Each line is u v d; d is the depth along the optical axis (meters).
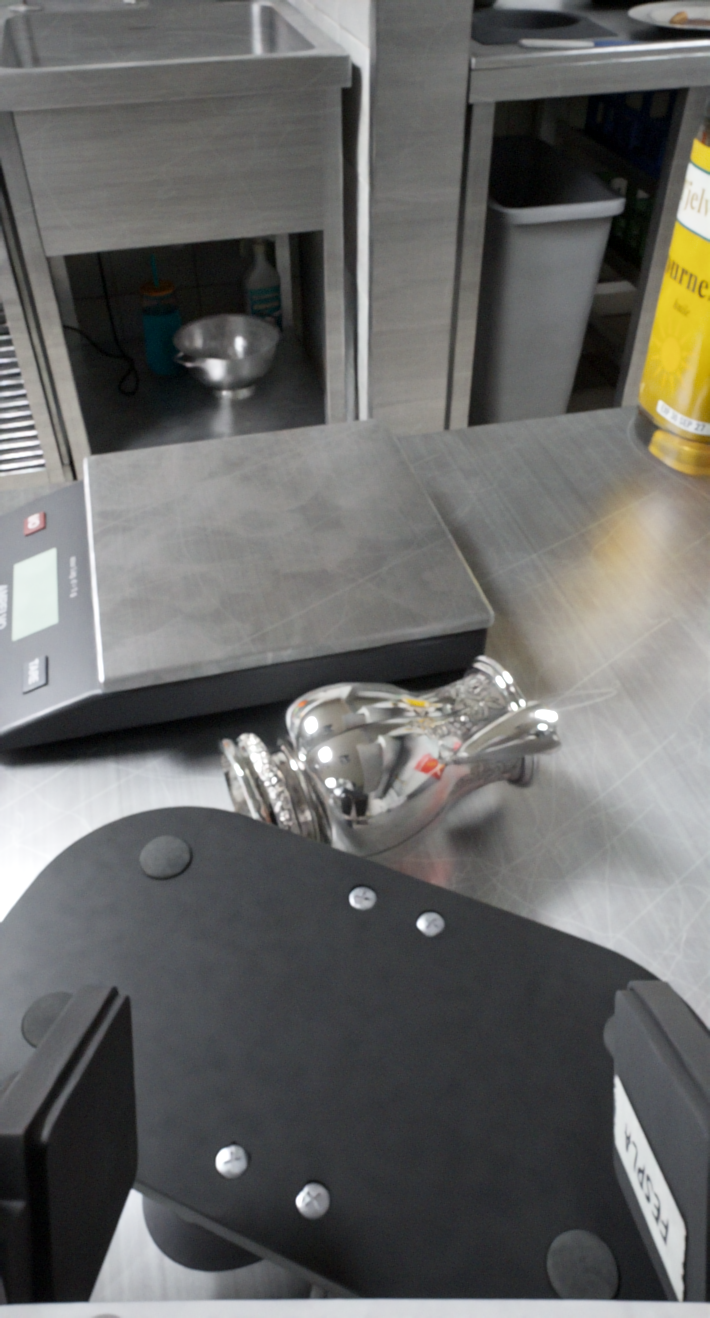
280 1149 0.157
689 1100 0.107
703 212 0.496
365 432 0.541
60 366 1.758
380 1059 0.168
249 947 0.184
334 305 1.805
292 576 0.444
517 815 0.392
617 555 0.523
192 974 0.180
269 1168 0.155
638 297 1.908
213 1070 0.166
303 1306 0.070
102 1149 0.123
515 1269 0.144
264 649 0.407
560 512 0.554
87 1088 0.117
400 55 1.450
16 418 1.812
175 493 0.497
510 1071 0.166
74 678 0.415
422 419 1.909
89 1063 0.118
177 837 0.202
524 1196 0.152
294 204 1.645
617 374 2.617
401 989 0.178
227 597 0.433
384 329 1.755
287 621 0.420
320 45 1.550
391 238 1.641
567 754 0.416
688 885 0.366
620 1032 0.135
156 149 1.534
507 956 0.183
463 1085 0.165
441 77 1.485
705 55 1.565
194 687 0.414
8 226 1.617
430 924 0.189
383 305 1.722
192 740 0.425
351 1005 0.175
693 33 1.649
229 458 0.522
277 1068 0.167
